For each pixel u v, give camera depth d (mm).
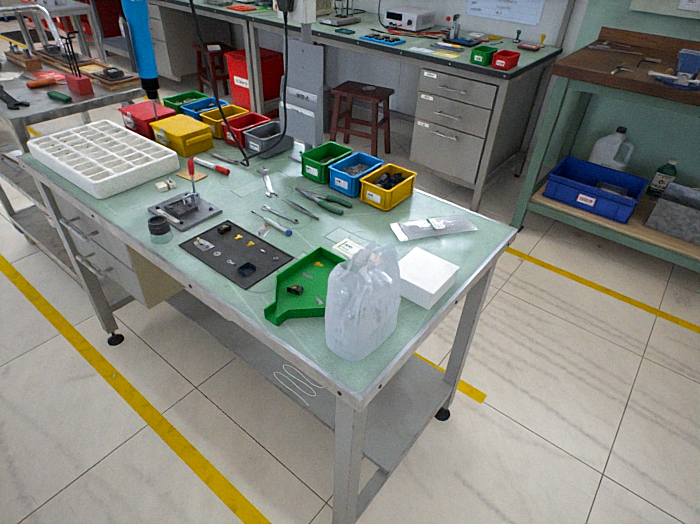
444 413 1462
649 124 2341
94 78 1535
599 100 2434
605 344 1755
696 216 1935
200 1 3117
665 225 2032
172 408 1452
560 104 1943
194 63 3754
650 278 2100
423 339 765
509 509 1245
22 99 1402
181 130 1218
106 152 1149
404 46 2278
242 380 1550
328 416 1247
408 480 1299
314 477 1294
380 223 1010
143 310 1797
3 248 2076
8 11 1730
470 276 872
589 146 2577
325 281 840
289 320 759
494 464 1348
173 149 1248
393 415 1258
